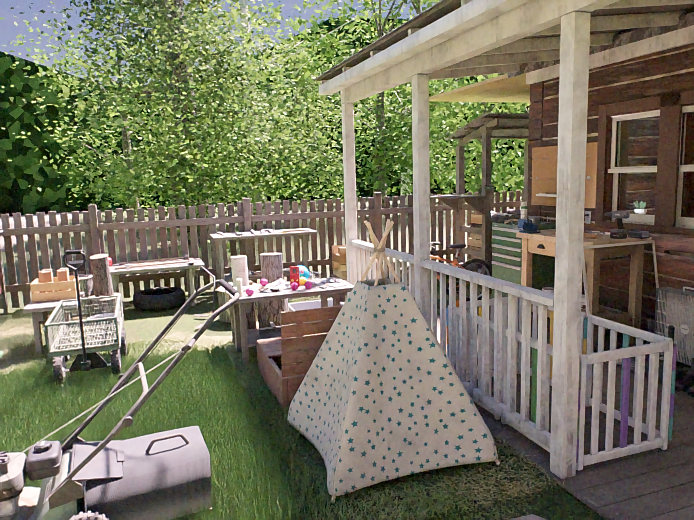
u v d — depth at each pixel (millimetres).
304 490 2674
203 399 3658
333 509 2604
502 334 3259
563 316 2619
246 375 4263
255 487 2618
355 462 2661
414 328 2935
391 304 2930
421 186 3923
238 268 5032
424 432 2867
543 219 5633
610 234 4613
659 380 3891
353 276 5464
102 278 5397
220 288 6082
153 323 6119
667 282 4539
